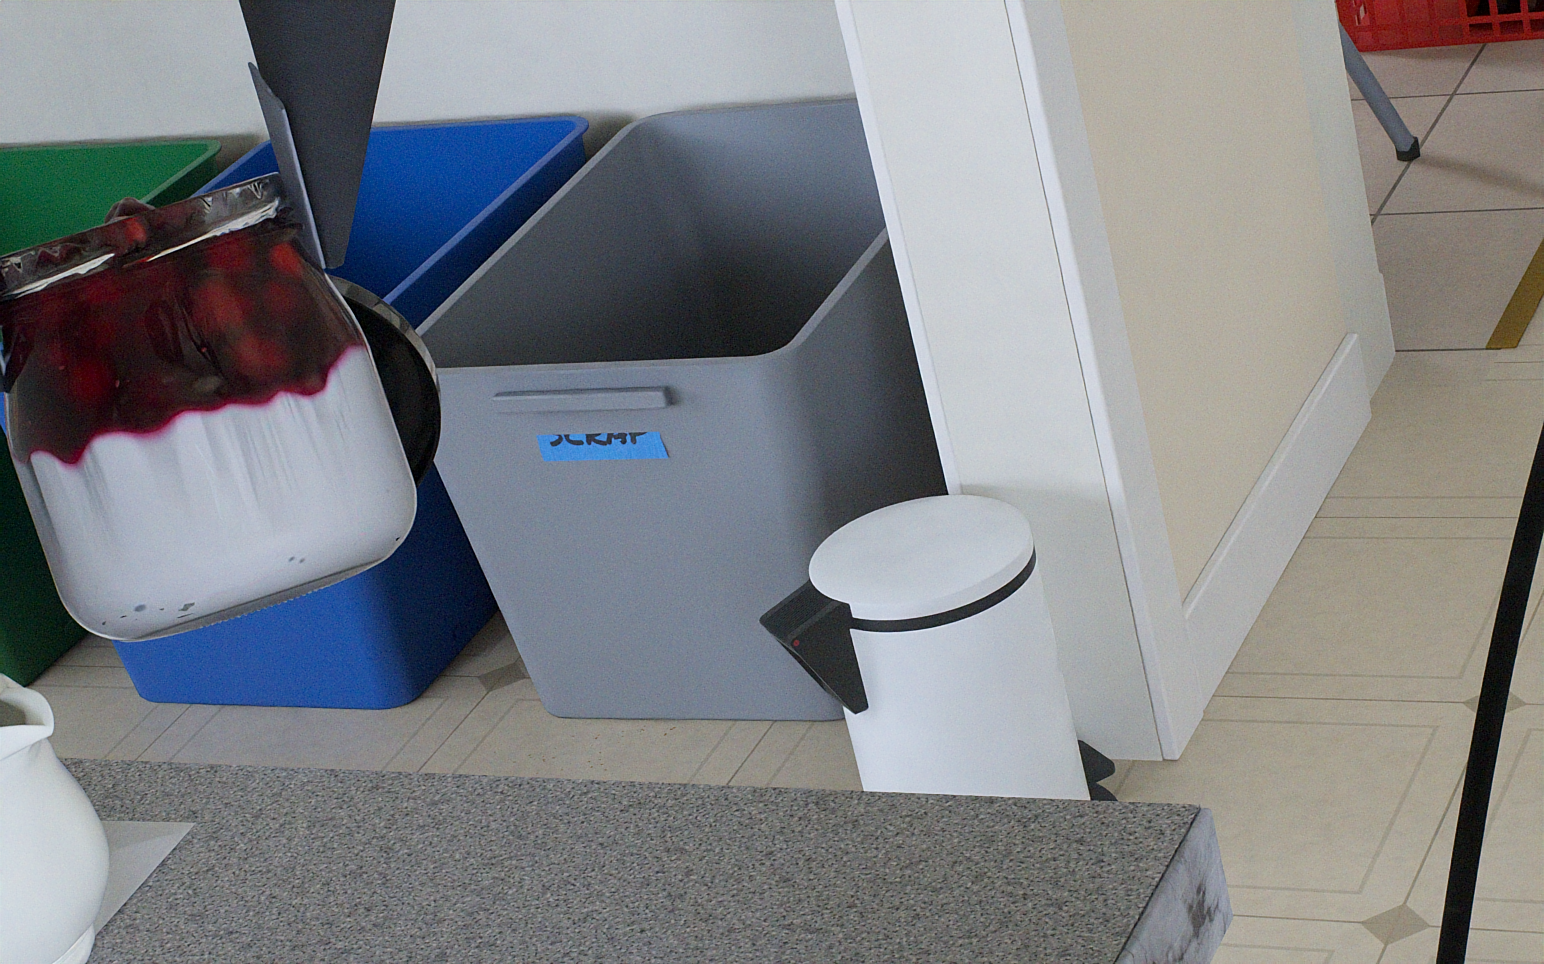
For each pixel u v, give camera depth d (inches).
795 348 108.19
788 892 39.36
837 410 112.17
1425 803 103.47
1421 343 131.97
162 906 42.23
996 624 100.09
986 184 101.22
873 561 101.48
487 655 125.83
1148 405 108.06
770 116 129.05
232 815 43.91
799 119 128.63
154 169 142.23
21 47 144.67
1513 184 143.68
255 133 141.89
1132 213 106.92
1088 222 102.19
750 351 133.63
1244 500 116.01
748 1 129.33
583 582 116.06
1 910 39.57
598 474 113.12
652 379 110.07
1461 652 110.85
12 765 39.51
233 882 42.37
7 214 146.93
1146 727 108.57
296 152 27.66
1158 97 109.00
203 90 141.89
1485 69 156.05
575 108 134.87
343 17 26.90
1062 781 103.34
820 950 38.14
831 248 130.37
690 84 132.18
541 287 123.42
